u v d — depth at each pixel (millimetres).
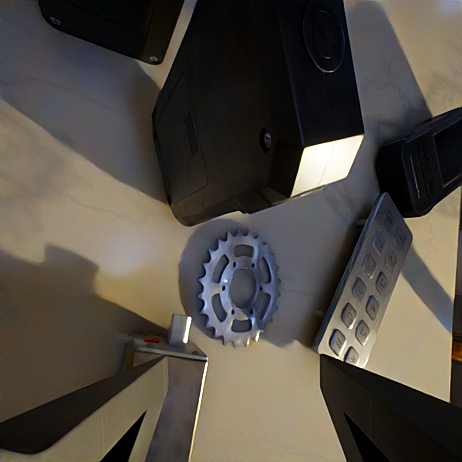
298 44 69
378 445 63
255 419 210
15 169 148
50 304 153
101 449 61
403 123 301
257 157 80
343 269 256
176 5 136
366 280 237
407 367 294
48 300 153
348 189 261
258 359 212
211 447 194
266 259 213
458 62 351
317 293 241
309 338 236
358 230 266
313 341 237
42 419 56
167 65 186
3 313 144
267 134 75
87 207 162
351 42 267
